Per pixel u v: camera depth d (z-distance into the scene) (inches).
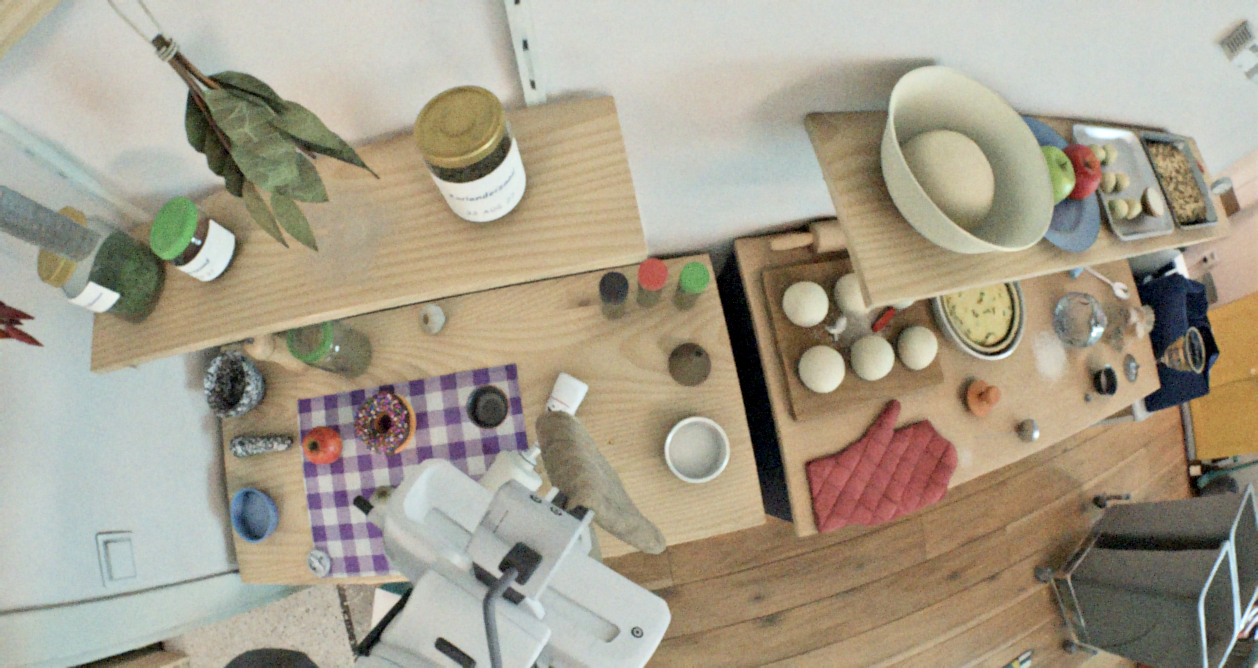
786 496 32.90
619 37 15.30
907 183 16.47
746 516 30.95
